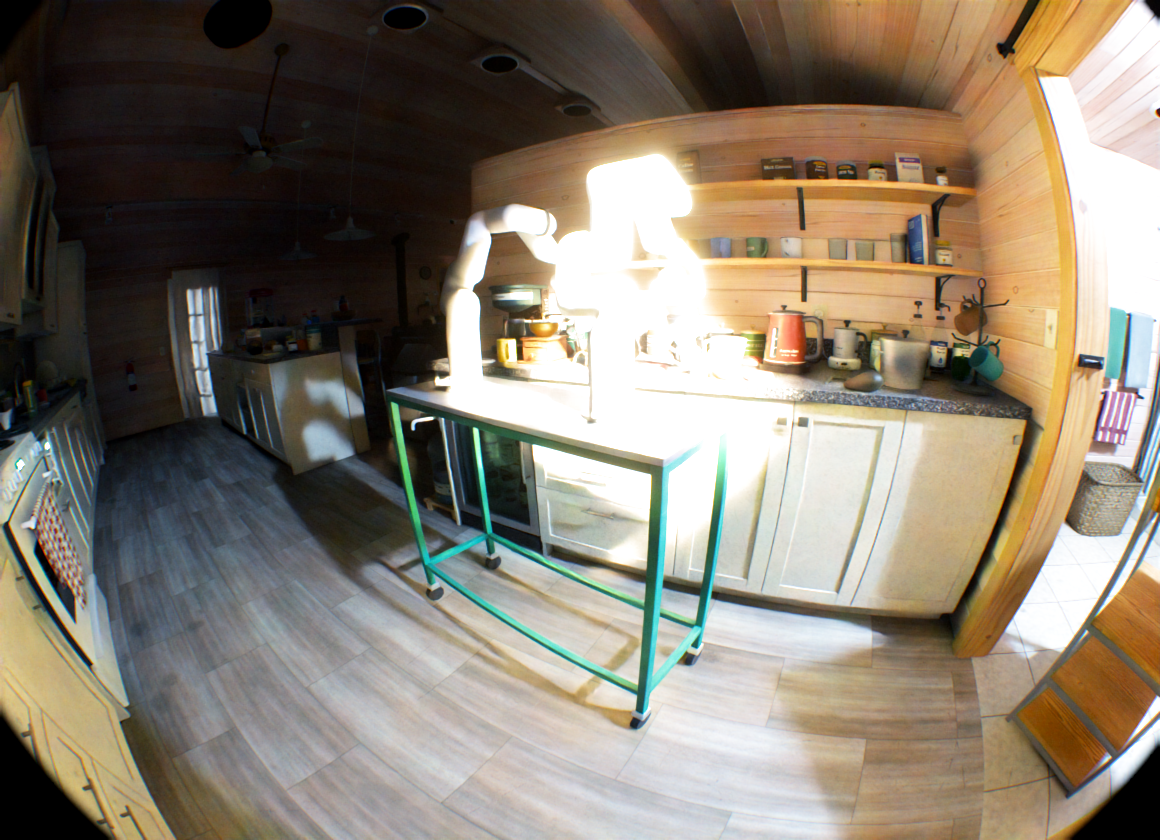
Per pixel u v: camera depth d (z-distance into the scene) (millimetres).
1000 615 707
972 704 571
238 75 1943
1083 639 393
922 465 942
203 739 459
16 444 401
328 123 3193
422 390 1197
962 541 890
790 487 1149
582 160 1877
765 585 1243
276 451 2535
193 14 1045
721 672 1017
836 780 524
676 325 1179
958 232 1159
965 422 854
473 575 1574
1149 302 813
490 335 2385
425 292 7250
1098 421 1145
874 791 441
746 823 466
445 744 744
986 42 542
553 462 1570
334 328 2766
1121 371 1037
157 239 2869
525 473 1678
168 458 2497
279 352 2673
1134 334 896
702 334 1260
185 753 367
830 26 1081
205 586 1164
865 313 1439
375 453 2978
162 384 3393
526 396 1094
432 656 1093
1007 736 378
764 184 1327
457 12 2377
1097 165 839
